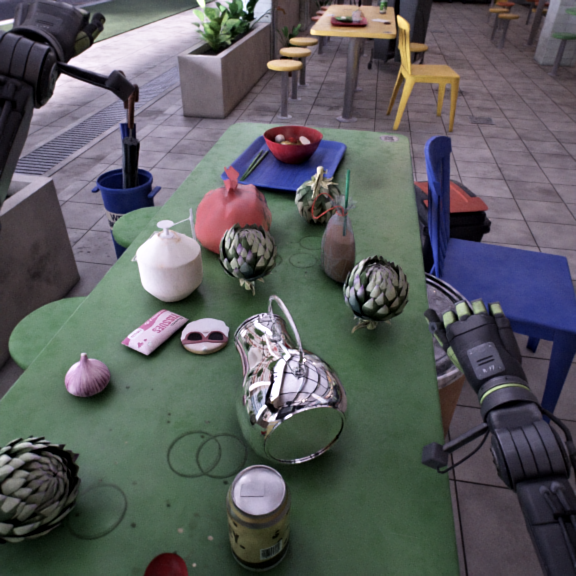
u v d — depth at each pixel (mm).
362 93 5098
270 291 953
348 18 4105
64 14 613
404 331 864
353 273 810
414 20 5531
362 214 1228
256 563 510
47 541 554
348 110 4271
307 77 5632
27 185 1949
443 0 13219
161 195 3008
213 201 1015
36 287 1946
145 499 598
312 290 959
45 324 1321
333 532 569
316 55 6699
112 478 620
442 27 9129
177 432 679
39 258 1944
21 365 1207
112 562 537
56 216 2024
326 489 613
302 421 574
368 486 618
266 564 514
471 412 1672
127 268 1008
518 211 2931
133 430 680
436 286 1146
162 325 833
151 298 927
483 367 591
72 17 619
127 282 968
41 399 722
